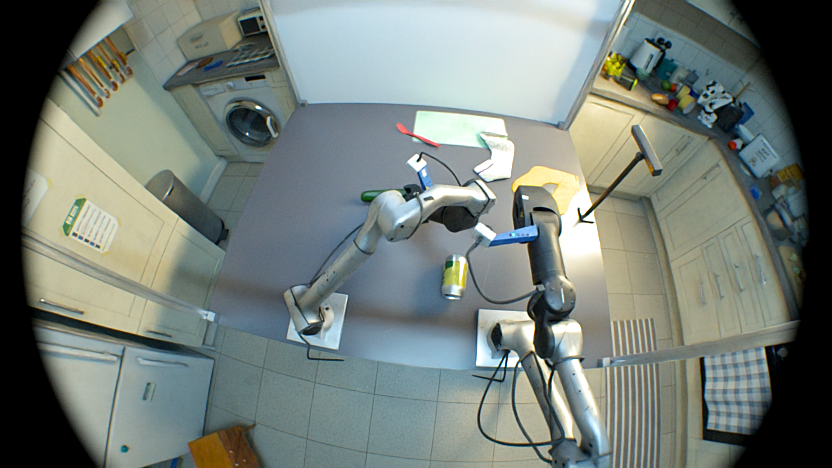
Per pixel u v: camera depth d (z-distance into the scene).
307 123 1.080
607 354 0.653
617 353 1.293
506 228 0.847
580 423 0.276
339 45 0.876
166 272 0.943
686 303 1.199
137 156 1.078
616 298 1.458
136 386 0.677
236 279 0.759
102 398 0.506
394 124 1.064
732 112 0.883
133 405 0.638
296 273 0.774
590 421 0.267
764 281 0.654
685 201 1.286
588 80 0.831
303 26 0.793
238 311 0.713
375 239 0.502
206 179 1.754
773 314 0.594
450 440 1.135
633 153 1.335
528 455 1.073
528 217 0.487
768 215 0.673
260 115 1.436
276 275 0.770
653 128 1.129
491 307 0.733
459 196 0.519
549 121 1.090
